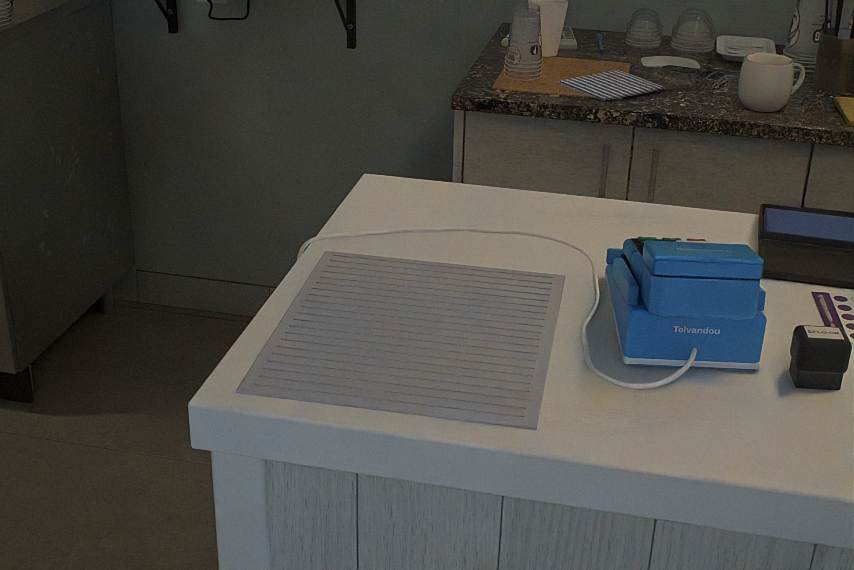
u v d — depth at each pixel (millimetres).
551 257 1082
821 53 2325
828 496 764
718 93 2310
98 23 2923
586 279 1042
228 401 847
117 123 3089
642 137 2252
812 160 2200
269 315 966
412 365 894
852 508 762
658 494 790
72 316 2973
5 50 2533
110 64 3011
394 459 825
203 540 2416
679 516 794
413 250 1088
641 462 792
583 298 1009
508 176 2346
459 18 2800
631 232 1138
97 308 3313
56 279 2871
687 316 864
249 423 839
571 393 869
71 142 2862
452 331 943
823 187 2218
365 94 2936
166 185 3173
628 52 2566
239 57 2966
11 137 2598
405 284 1014
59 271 2880
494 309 979
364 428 821
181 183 3160
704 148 2235
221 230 3197
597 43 2628
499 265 1063
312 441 834
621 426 831
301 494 885
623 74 2382
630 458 796
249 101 3013
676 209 1193
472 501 854
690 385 884
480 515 858
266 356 900
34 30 2638
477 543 869
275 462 877
